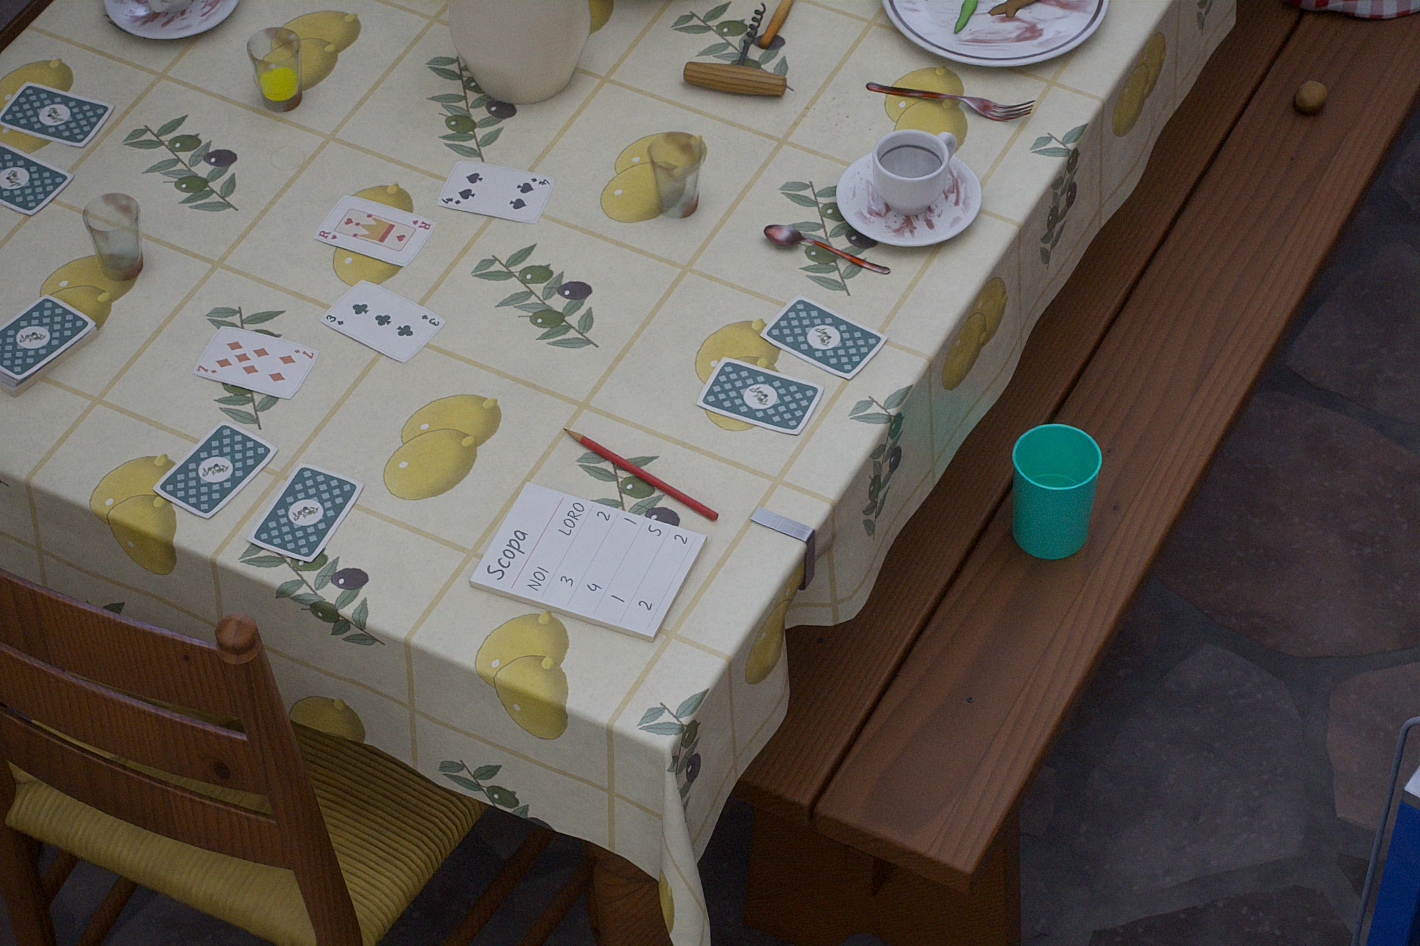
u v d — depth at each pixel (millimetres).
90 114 2855
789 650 2858
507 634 2474
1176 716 3374
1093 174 2898
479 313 2694
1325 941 3193
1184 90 3067
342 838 2728
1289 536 3530
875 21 2925
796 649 2859
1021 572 2913
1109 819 3290
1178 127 3288
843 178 2772
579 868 3077
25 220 2771
